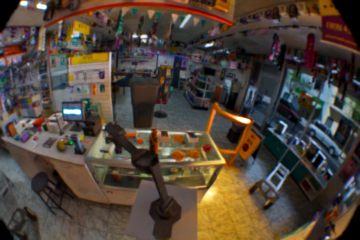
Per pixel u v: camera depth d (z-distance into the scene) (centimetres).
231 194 158.9
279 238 73.6
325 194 83.7
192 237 48.2
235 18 149.6
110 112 252.7
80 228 74.0
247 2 86.2
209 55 645.8
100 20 159.9
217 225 113.9
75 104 90.5
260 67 373.4
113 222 99.1
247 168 213.1
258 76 373.1
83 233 70.4
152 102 254.7
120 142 52.7
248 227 105.2
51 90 232.8
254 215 121.0
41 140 71.0
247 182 180.6
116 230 91.3
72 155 72.9
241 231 101.7
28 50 113.3
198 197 124.6
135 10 110.7
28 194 59.6
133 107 249.9
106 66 198.7
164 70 293.2
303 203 112.7
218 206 140.3
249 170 208.1
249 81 423.6
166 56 622.6
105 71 203.6
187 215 61.4
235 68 483.4
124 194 102.7
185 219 58.8
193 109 456.6
